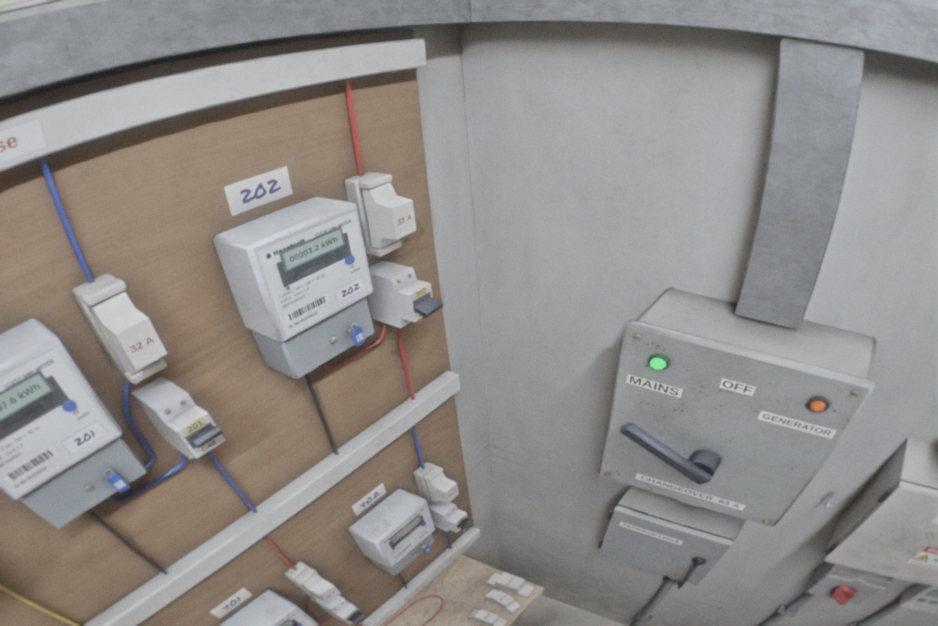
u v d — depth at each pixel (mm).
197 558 548
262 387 590
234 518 607
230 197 477
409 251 715
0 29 225
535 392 1018
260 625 628
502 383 1053
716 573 1081
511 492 1293
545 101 672
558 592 1577
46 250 350
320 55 461
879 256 556
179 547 541
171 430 444
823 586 820
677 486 776
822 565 868
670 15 471
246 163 476
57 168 333
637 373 690
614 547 1018
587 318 852
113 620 443
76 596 421
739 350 595
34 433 324
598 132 662
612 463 822
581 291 827
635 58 576
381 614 995
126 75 345
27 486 322
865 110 472
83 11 267
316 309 537
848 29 387
